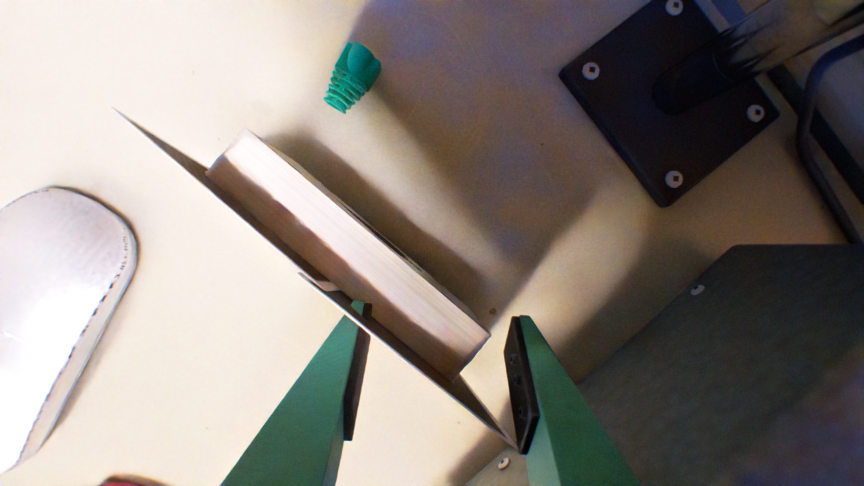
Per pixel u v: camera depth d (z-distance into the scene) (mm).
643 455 124
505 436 109
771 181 197
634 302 195
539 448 96
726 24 197
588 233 195
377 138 192
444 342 129
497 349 193
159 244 189
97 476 187
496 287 193
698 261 196
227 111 190
